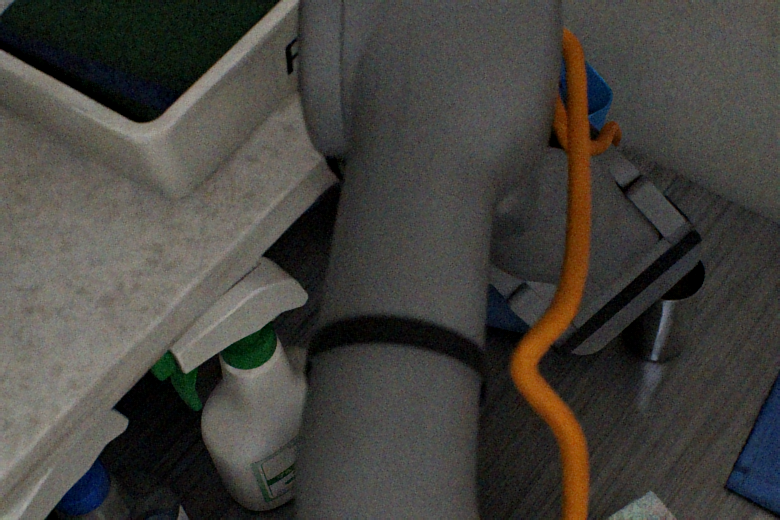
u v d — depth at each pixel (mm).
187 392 650
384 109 296
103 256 421
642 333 800
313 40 309
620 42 861
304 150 440
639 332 802
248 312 635
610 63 885
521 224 392
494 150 296
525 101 299
